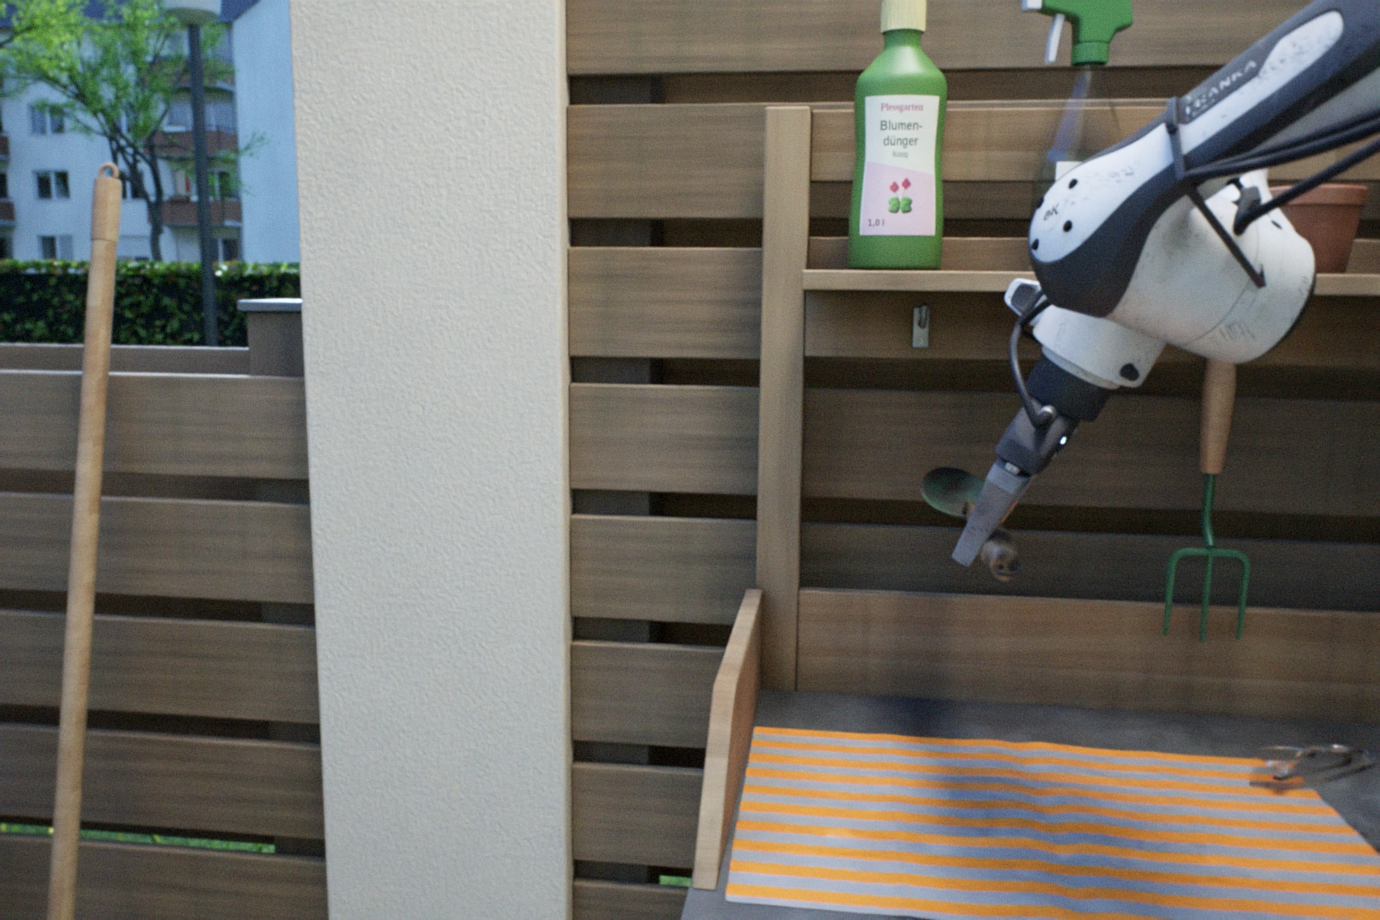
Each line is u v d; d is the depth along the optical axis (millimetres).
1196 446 1187
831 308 1142
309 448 1295
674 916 1350
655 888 1353
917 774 1000
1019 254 1135
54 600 1523
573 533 1293
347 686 1334
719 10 1184
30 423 1364
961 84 1268
